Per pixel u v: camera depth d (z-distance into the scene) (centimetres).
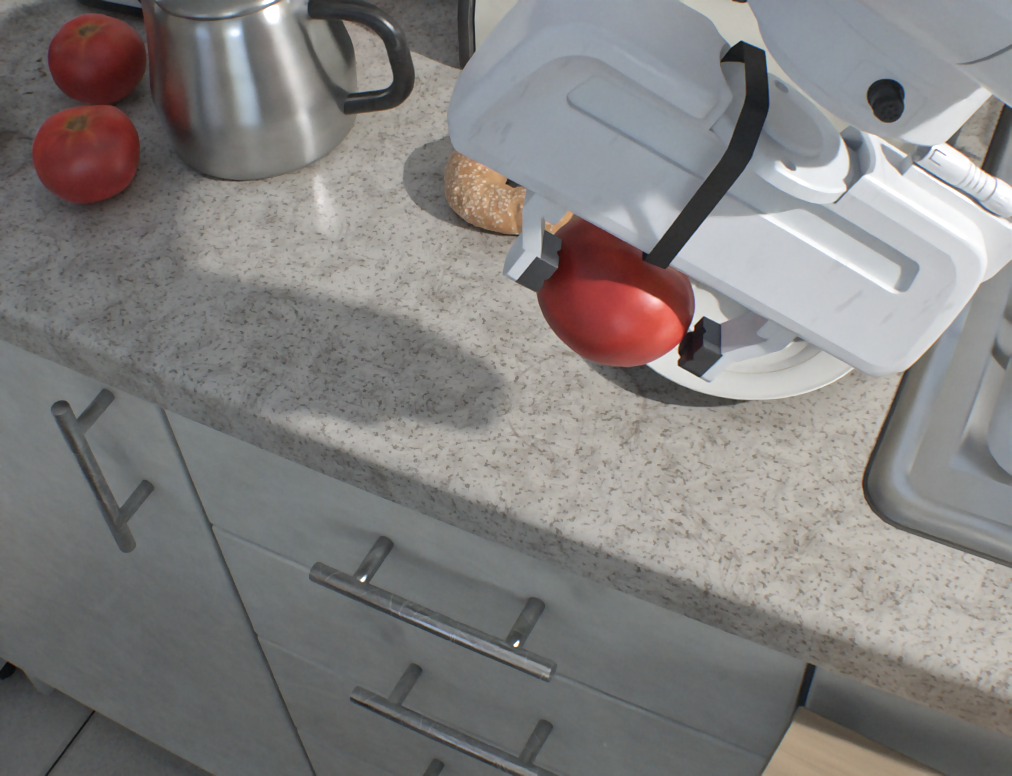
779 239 46.4
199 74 75.3
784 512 61.2
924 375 65.0
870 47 38.3
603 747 83.0
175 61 75.7
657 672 72.1
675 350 66.8
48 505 102.4
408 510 72.8
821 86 39.6
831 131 46.8
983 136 77.7
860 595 57.8
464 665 84.2
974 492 60.3
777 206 45.8
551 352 69.3
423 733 84.7
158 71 77.6
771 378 64.8
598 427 65.7
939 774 60.1
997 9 27.7
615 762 83.8
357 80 86.8
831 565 59.0
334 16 75.1
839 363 64.6
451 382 68.5
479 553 72.3
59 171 76.9
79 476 94.4
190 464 82.9
